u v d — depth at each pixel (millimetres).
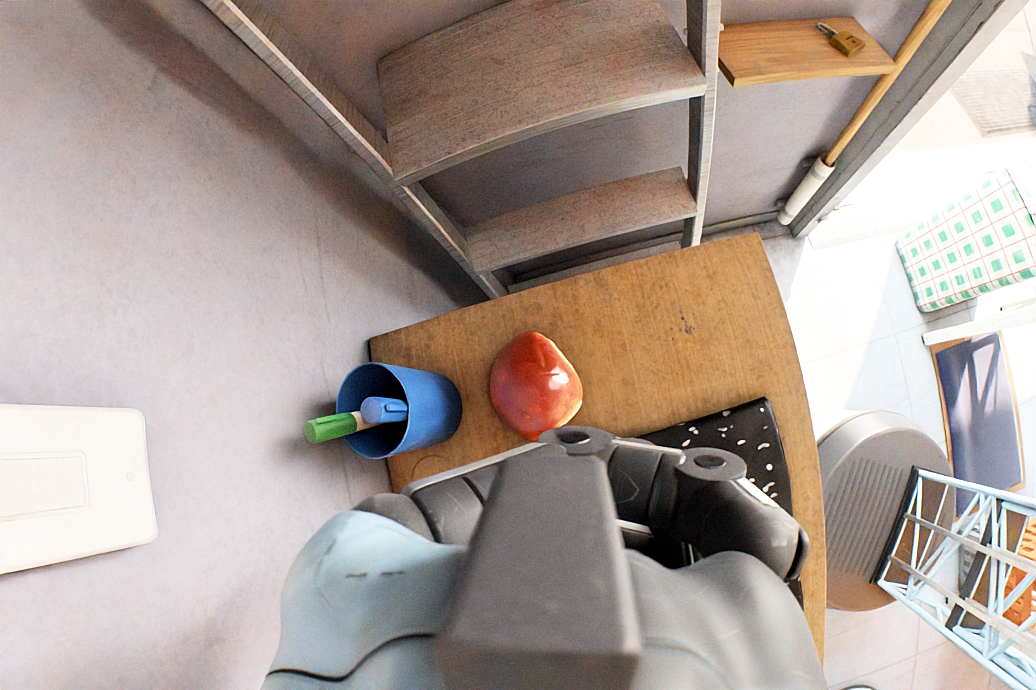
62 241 106
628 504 90
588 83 292
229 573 170
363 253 435
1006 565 260
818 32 292
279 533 223
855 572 579
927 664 564
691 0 205
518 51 306
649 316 315
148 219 165
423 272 591
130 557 113
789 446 261
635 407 309
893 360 839
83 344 118
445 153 333
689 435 277
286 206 310
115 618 91
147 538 111
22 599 54
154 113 161
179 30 167
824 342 938
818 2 268
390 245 504
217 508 181
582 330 332
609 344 323
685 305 307
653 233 1061
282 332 285
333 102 258
